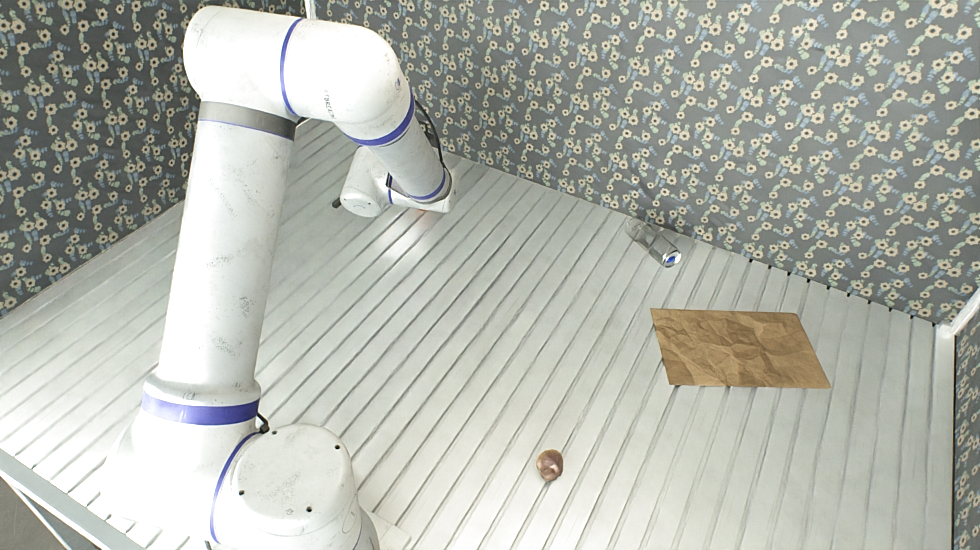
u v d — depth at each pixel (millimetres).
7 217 1371
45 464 1190
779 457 1277
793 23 1337
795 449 1292
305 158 1948
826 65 1353
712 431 1328
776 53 1386
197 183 887
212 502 874
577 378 1409
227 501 872
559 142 1788
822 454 1287
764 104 1461
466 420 1305
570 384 1382
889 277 1558
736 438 1305
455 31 1740
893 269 1542
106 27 1412
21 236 1413
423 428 1285
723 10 1387
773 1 1331
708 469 1250
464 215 1796
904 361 1476
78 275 1544
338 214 1773
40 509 1655
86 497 1148
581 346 1461
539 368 1409
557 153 1813
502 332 1483
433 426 1290
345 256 1639
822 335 1522
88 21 1373
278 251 1640
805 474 1253
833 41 1321
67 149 1433
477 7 1666
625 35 1522
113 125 1510
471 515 1159
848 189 1482
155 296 1507
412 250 1669
